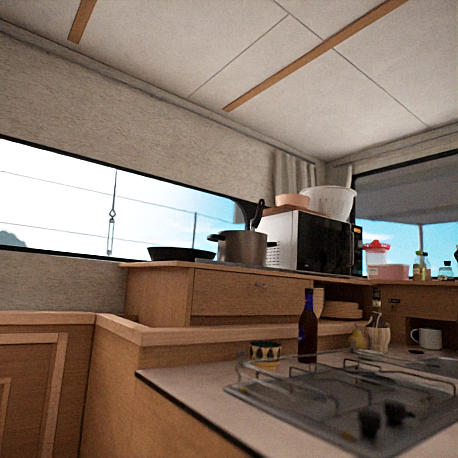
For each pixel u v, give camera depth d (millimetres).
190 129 1604
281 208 1339
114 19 1122
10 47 1154
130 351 827
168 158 1513
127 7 1068
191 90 1523
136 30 1168
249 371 840
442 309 1346
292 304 1194
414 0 969
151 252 1050
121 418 807
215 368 848
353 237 1451
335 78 1365
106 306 1276
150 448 666
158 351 816
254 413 557
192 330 860
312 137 1913
